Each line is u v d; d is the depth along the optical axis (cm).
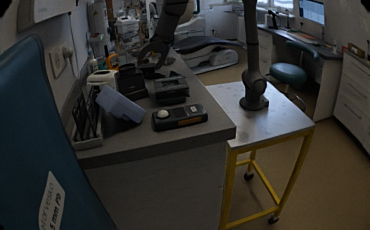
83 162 45.4
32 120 21.0
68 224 23.3
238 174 153.6
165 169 53.3
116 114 48.0
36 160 20.0
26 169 17.0
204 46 293.6
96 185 50.7
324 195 122.8
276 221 113.8
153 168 52.1
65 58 60.4
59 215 21.7
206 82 285.5
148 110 59.7
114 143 48.7
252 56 73.3
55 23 51.3
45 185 20.5
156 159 50.8
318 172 142.5
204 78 296.8
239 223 99.2
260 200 131.7
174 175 55.2
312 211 114.6
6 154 13.5
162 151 49.4
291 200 126.8
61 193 24.5
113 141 49.3
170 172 54.3
